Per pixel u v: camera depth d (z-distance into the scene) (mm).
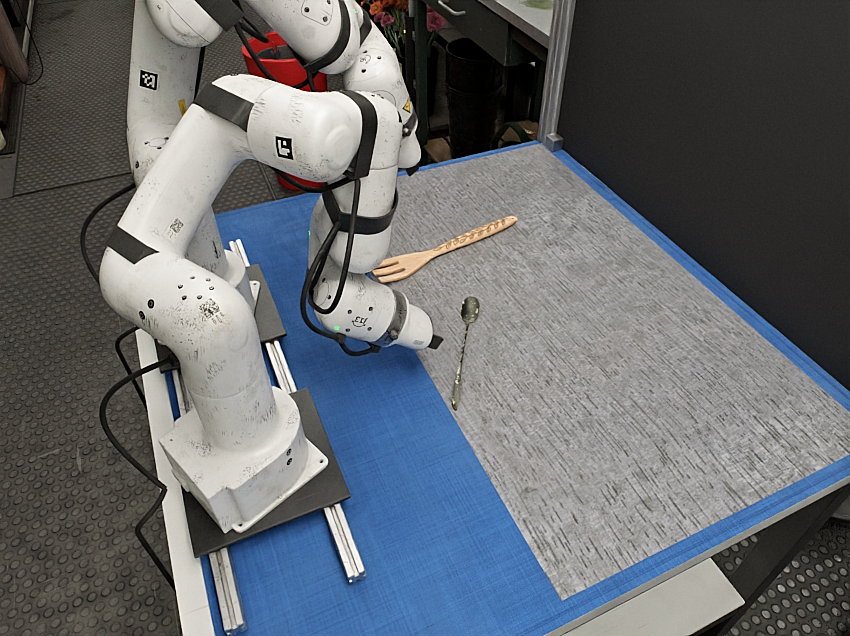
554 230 1146
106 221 2361
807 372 903
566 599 668
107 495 1534
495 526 728
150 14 644
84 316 1988
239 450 670
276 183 2569
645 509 744
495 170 1296
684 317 983
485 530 724
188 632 643
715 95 944
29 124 2917
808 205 853
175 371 868
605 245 1115
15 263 2177
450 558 699
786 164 866
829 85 777
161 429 825
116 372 1821
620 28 1089
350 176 653
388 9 2867
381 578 682
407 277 1047
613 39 1114
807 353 925
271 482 689
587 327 965
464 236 1108
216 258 853
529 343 939
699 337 951
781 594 1377
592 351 929
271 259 1080
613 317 982
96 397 1753
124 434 1664
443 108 2808
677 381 888
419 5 2154
